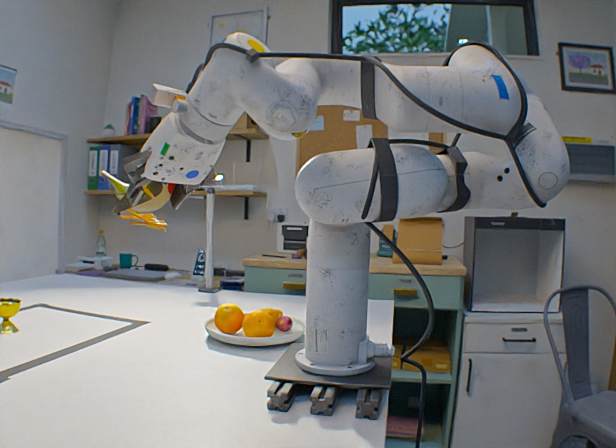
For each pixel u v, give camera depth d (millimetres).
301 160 2405
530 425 1608
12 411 463
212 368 726
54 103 2257
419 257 1766
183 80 2590
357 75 585
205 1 2566
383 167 543
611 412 1235
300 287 1769
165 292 1392
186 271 2520
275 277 1820
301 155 2405
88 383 599
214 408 566
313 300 651
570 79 2072
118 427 477
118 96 2704
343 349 635
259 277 1836
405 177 546
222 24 2523
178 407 558
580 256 2073
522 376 1624
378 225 2321
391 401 2244
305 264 1789
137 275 2124
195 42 2576
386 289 1718
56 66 2237
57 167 1588
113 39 2728
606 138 1976
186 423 512
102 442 435
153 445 447
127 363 710
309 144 2395
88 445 422
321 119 2379
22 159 1393
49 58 2172
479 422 1660
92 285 1417
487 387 1657
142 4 2678
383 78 539
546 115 574
